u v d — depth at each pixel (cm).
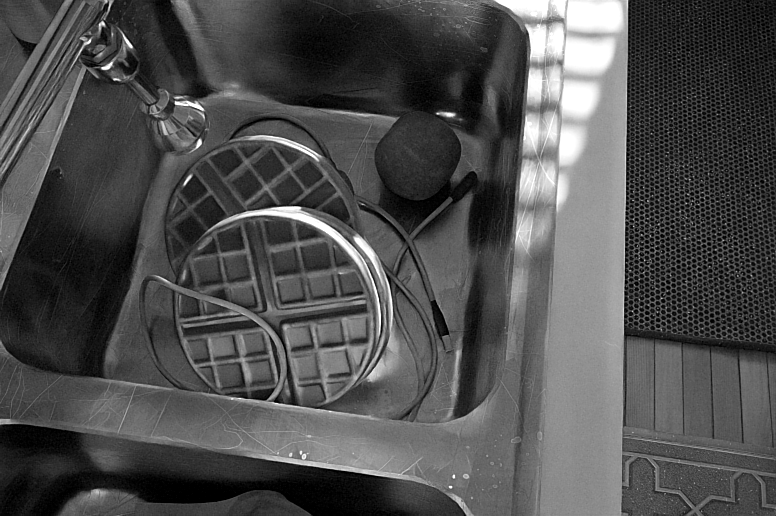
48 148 59.0
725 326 140.8
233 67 77.9
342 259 60.9
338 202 63.7
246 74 78.5
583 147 59.5
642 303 143.2
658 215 151.1
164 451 51.7
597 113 60.8
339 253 60.8
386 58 73.6
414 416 67.0
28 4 57.4
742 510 127.8
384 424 50.0
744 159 156.0
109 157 68.0
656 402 136.1
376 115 80.3
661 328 141.1
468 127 79.4
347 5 68.3
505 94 71.2
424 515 57.0
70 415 50.2
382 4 67.7
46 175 58.5
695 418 134.9
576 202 57.4
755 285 143.9
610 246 55.7
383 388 68.5
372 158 78.8
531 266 54.8
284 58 75.6
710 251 147.6
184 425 50.0
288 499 61.1
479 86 74.3
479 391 60.6
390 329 64.3
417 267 73.6
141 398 50.7
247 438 49.6
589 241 56.0
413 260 73.9
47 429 50.8
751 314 141.4
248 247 61.7
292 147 63.2
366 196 77.0
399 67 74.4
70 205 62.4
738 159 156.1
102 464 59.2
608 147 59.3
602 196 57.5
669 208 151.8
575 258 55.4
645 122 160.5
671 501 128.4
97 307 68.7
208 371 64.7
